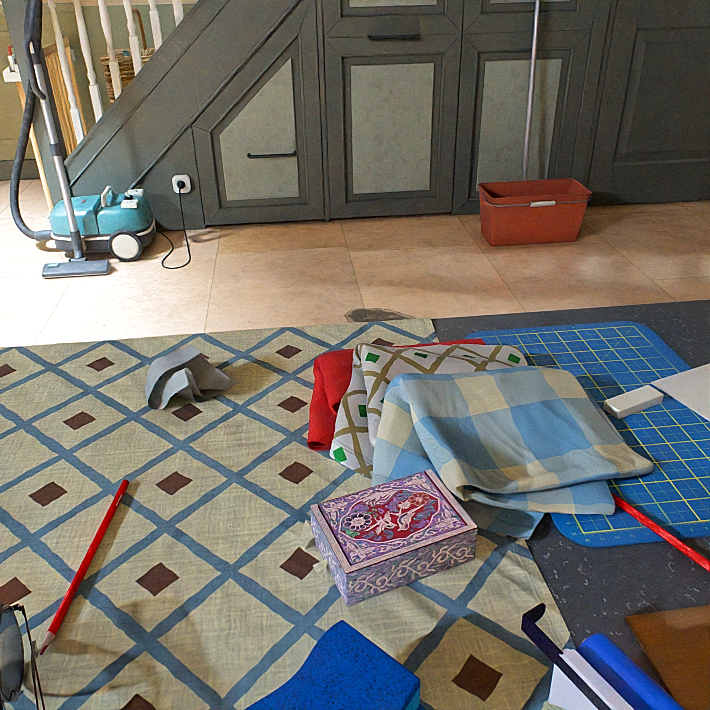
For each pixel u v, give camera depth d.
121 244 3.020
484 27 3.088
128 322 2.568
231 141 3.219
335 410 0.669
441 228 3.372
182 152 3.218
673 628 0.476
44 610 0.502
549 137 3.384
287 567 0.533
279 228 3.411
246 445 0.666
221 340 0.844
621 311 0.897
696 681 0.442
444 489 0.555
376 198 3.452
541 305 2.631
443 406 0.621
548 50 3.176
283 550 0.548
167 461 0.647
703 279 2.809
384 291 2.763
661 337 0.836
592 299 2.668
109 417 0.710
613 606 0.498
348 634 0.418
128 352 0.825
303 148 3.284
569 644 0.470
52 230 3.050
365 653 0.406
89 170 3.208
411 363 0.694
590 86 3.266
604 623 0.485
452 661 0.460
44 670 0.460
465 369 0.701
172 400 0.735
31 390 0.757
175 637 0.480
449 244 3.188
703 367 0.768
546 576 0.522
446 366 0.699
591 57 3.199
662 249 3.092
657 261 2.976
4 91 3.987
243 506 0.593
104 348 0.833
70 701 0.441
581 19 3.118
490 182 3.212
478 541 0.553
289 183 3.352
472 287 2.781
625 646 0.469
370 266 2.983
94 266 2.944
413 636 0.478
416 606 0.500
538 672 0.452
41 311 2.661
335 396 0.679
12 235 3.391
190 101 3.104
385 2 2.993
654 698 0.377
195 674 0.455
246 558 0.542
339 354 0.753
